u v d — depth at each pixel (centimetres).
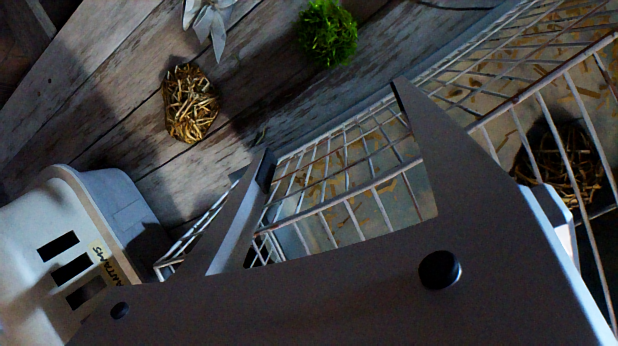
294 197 35.7
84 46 56.2
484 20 14.5
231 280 6.7
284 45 34.5
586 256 10.4
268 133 37.7
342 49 26.6
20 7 72.4
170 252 21.3
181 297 7.5
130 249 42.0
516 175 16.5
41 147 68.9
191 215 47.2
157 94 48.1
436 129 6.9
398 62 25.7
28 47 72.6
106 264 38.4
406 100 9.3
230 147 41.5
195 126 42.5
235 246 12.4
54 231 38.2
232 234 12.6
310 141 27.2
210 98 40.9
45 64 63.7
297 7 32.5
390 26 25.6
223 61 40.3
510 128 17.2
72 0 146.4
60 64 60.9
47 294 33.3
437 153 6.2
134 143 52.5
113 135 55.2
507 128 17.4
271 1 34.5
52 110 64.5
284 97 35.6
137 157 52.5
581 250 11.0
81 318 33.1
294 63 34.1
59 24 159.2
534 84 5.6
